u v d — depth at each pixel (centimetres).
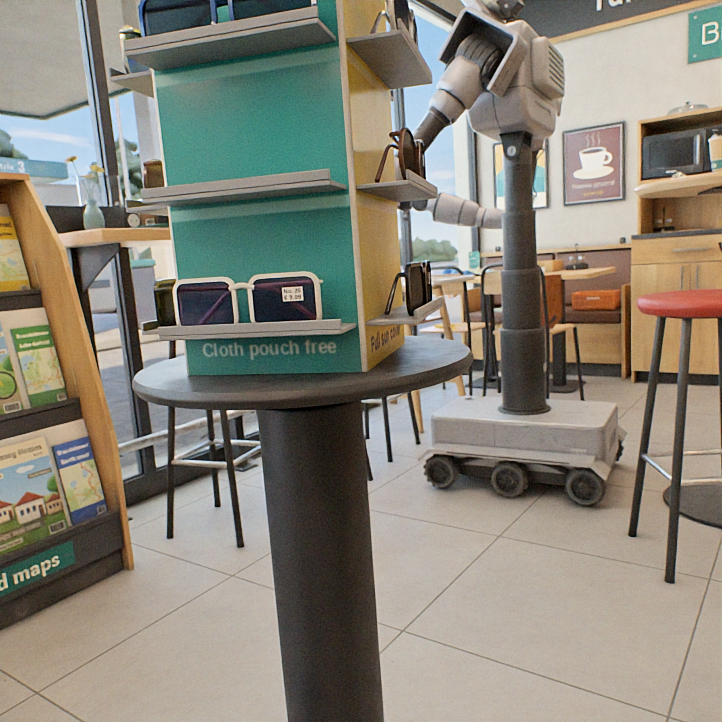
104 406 193.4
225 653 154.0
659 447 282.6
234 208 55.9
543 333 244.8
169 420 217.3
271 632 161.4
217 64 54.0
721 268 371.6
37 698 142.4
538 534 205.7
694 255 378.3
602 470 218.6
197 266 57.8
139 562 205.8
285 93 53.0
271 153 54.2
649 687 132.2
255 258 56.2
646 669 137.8
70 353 197.9
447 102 202.7
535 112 221.7
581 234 469.1
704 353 384.3
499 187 496.9
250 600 177.6
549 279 349.8
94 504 197.0
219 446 296.6
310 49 51.8
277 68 52.8
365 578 67.0
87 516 194.6
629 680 134.7
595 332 432.3
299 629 65.9
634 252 396.8
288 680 68.7
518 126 221.3
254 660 150.5
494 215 289.2
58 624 172.2
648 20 421.2
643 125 405.3
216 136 55.2
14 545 175.7
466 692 134.5
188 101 55.3
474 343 484.9
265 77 53.2
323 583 64.4
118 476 195.5
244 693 139.1
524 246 237.7
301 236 54.8
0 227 199.2
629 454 276.1
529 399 245.0
